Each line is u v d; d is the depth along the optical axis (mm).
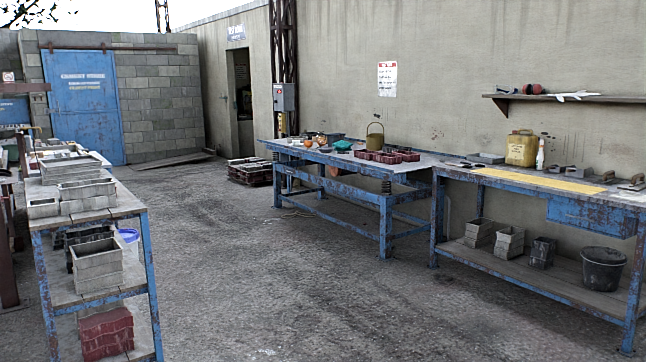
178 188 6600
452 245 3645
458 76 4029
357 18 5065
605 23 2986
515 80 3577
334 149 4679
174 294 3347
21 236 4436
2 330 2908
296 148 4703
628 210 2423
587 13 3069
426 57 4307
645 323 2834
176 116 8857
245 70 11756
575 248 3365
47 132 7711
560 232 3444
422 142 4504
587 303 2692
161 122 8720
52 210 2121
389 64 4737
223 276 3634
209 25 8735
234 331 2841
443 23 4085
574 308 3031
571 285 2922
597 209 2556
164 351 2647
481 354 2556
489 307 3067
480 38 3788
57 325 2724
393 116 4800
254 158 7254
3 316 3082
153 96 8555
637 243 2408
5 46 9046
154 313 2362
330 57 5593
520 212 3704
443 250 3593
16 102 7679
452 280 3479
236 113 8597
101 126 8129
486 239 3640
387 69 4773
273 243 4333
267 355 2588
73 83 7772
